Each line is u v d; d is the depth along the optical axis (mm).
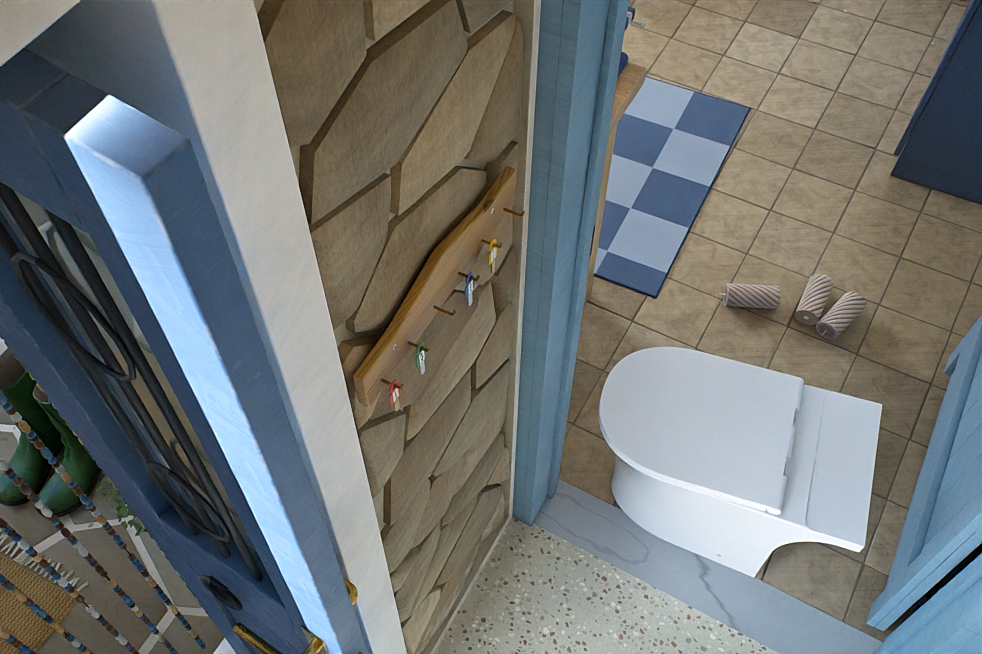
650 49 3664
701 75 3583
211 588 1594
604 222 3211
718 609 2515
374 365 1230
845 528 2206
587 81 1405
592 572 2571
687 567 2575
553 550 2605
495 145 1359
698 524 2442
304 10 826
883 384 2866
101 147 601
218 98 760
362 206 1084
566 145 1447
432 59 1068
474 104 1229
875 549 2597
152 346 832
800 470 2281
